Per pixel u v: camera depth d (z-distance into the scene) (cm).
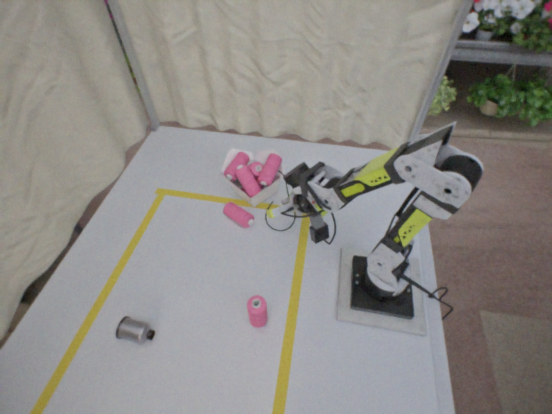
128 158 245.0
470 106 282.6
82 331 75.0
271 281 82.5
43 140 80.6
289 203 81.5
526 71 318.9
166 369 69.6
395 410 64.3
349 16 86.4
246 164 97.6
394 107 104.5
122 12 96.3
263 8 87.5
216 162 111.3
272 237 91.2
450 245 192.0
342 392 66.4
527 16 213.3
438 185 47.6
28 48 71.7
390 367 69.3
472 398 141.6
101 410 64.9
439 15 81.8
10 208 72.6
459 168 46.2
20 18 68.7
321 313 77.0
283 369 69.3
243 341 73.1
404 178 50.8
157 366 70.0
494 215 205.8
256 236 91.5
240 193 97.9
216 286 81.8
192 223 94.7
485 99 238.8
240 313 77.3
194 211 97.6
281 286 81.6
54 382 68.2
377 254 67.5
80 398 66.3
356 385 67.2
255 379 68.1
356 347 72.0
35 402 65.9
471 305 168.4
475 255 187.4
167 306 78.6
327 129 116.4
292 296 79.9
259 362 70.3
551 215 205.2
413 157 47.6
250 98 111.4
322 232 79.2
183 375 68.8
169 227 93.9
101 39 92.8
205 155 113.7
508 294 171.9
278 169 97.3
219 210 97.7
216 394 66.5
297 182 71.6
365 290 77.4
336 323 75.5
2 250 73.4
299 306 78.2
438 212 51.2
